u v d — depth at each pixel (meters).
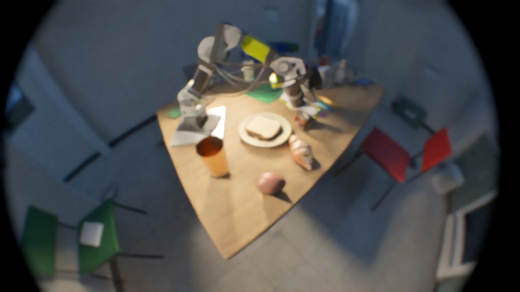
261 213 0.328
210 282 0.710
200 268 0.771
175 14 1.179
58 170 1.051
